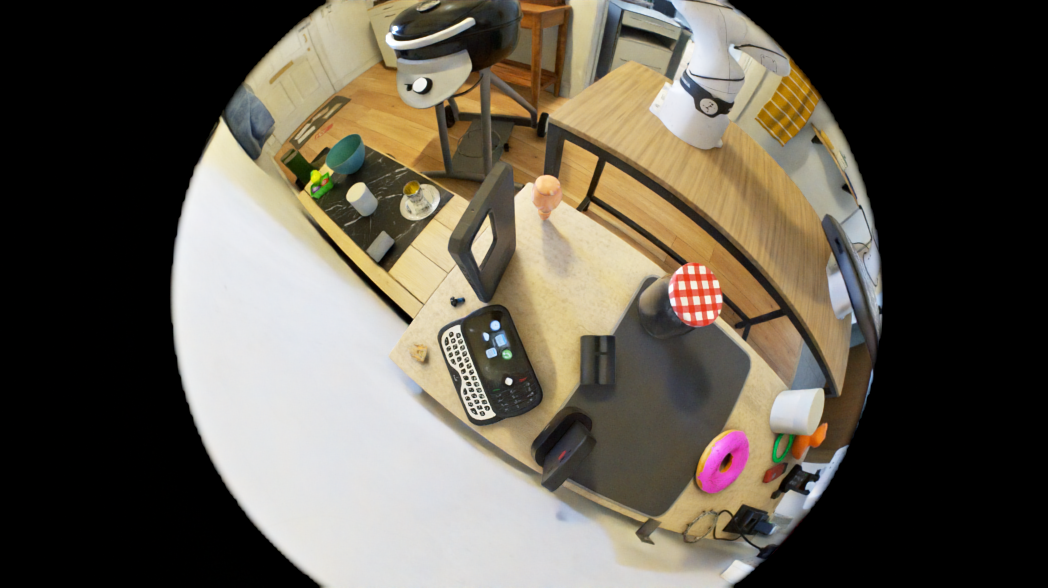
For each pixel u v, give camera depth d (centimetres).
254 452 5.7
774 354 117.0
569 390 31.8
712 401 30.7
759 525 19.3
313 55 108.1
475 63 65.0
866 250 43.5
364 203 79.1
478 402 30.5
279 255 31.3
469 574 8.8
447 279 35.1
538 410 31.2
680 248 132.4
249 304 15.0
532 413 31.1
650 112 45.0
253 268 19.7
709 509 26.0
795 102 42.3
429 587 6.1
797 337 119.1
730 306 112.1
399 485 14.2
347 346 29.8
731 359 32.1
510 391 30.0
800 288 35.7
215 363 6.5
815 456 65.1
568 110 43.9
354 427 16.6
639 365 32.2
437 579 7.1
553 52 128.1
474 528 14.3
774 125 68.4
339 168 79.8
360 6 89.8
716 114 33.4
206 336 6.6
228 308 11.1
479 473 24.5
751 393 30.9
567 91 154.7
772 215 39.7
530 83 137.1
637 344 32.8
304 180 131.5
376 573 5.1
